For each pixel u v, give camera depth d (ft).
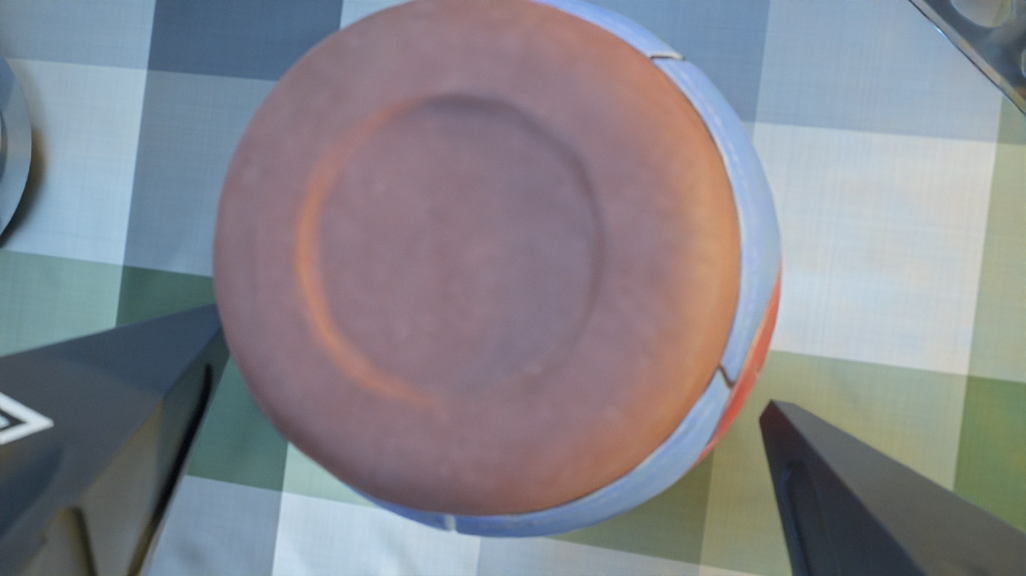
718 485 0.649
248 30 0.722
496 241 0.257
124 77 0.741
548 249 0.254
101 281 0.741
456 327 0.258
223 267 0.271
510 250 0.256
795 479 0.368
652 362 0.245
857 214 0.636
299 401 0.263
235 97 0.723
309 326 0.262
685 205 0.246
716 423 0.316
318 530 0.703
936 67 0.628
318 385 0.261
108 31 0.745
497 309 0.256
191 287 0.727
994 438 0.617
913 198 0.629
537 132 0.255
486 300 0.257
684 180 0.247
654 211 0.245
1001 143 0.620
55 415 0.252
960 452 0.621
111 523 0.244
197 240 0.727
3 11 0.763
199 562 0.721
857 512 0.313
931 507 0.319
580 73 0.250
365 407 0.259
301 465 0.707
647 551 0.657
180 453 0.322
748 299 0.294
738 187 0.293
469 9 0.260
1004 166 0.619
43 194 0.753
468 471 0.253
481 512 0.265
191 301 0.726
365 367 0.263
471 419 0.253
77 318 0.745
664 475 0.317
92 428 0.249
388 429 0.257
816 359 0.639
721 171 0.277
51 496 0.213
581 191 0.253
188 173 0.729
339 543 0.700
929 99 0.629
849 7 0.640
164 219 0.732
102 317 0.740
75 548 0.224
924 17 0.631
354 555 0.697
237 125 0.722
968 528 0.308
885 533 0.293
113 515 0.244
